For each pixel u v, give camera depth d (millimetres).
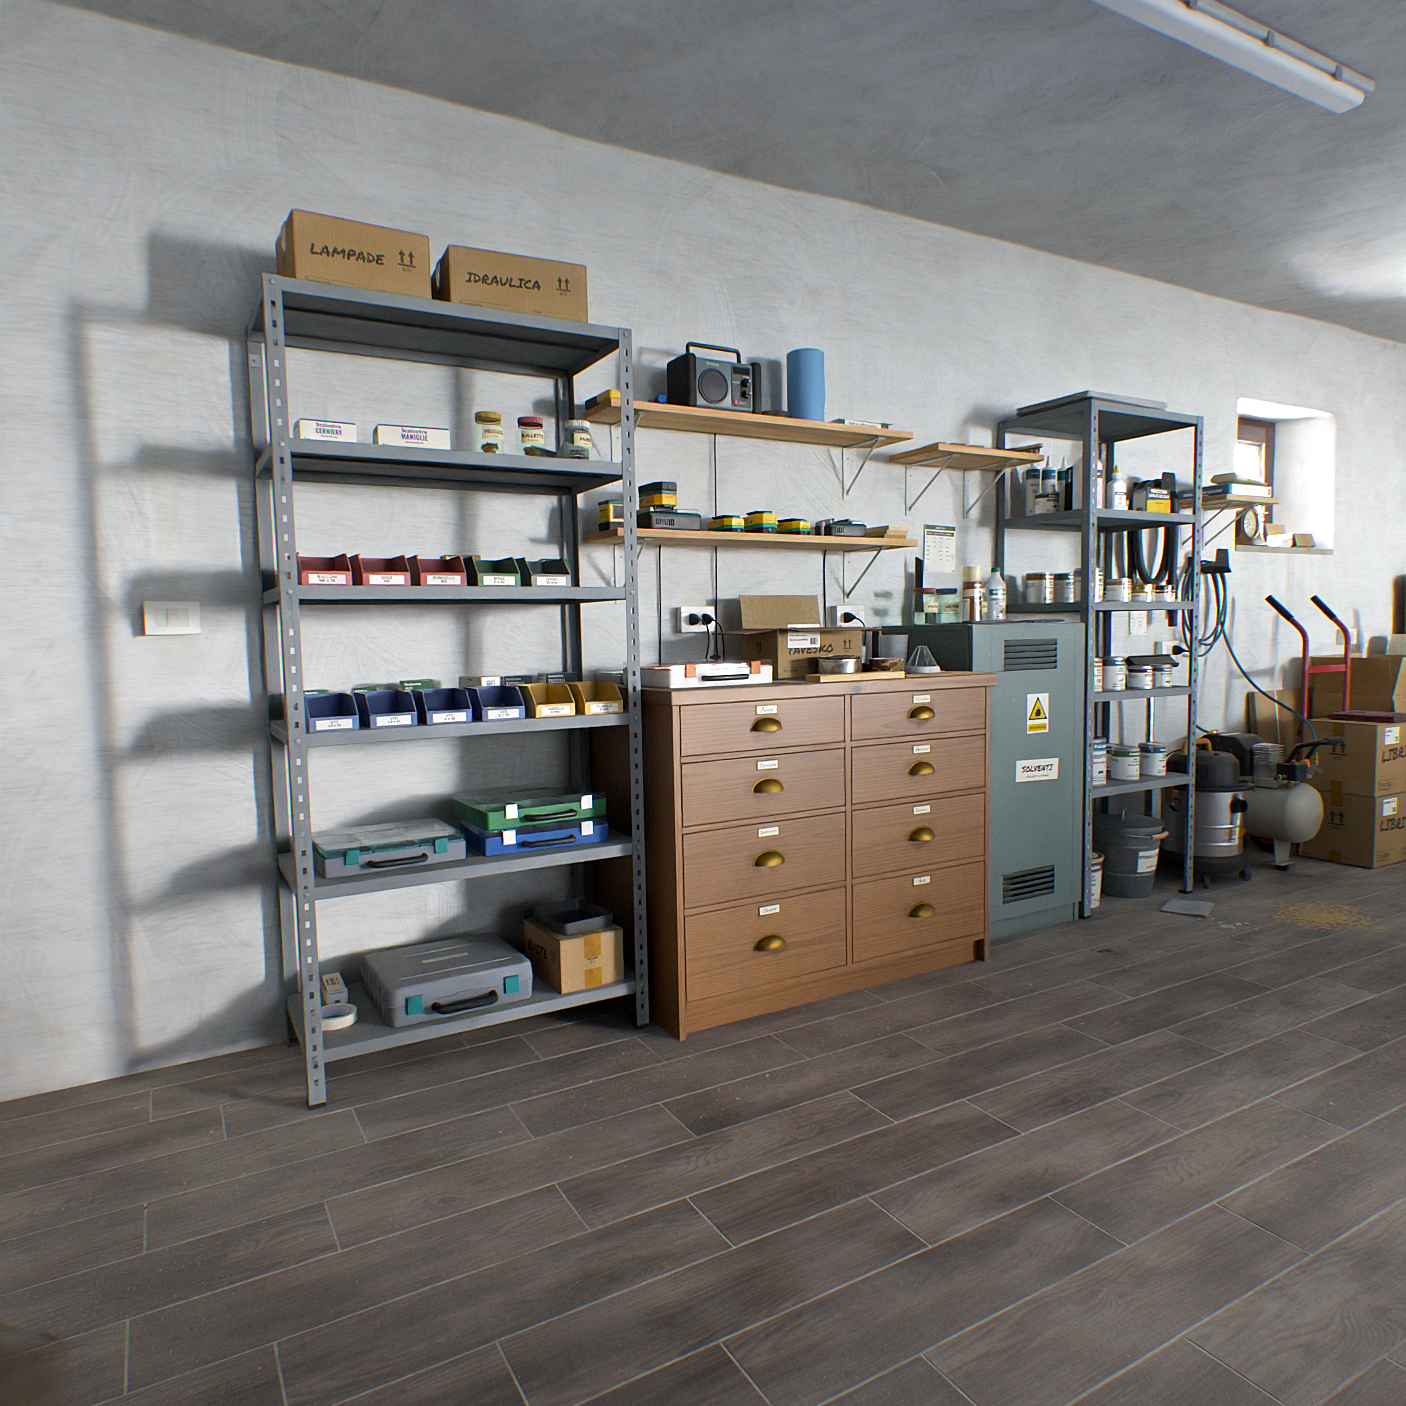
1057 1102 2131
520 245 2702
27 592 2187
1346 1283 1535
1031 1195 1786
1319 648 4863
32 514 2184
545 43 2332
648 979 2626
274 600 2185
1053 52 2411
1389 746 4044
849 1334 1444
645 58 2404
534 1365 1395
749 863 2557
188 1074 2346
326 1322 1490
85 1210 1794
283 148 2392
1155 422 3665
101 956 2306
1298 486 4940
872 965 2833
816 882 2673
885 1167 1888
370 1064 2382
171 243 2284
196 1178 1894
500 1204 1789
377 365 2534
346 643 2540
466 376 2652
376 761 2597
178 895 2380
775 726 2539
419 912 2681
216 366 2348
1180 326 4158
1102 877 3736
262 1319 1499
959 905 2954
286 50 2333
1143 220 3437
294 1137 2042
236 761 2426
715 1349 1419
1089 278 3861
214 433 2355
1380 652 5167
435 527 2636
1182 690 3638
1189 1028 2504
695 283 2983
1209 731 4197
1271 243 3670
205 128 2306
